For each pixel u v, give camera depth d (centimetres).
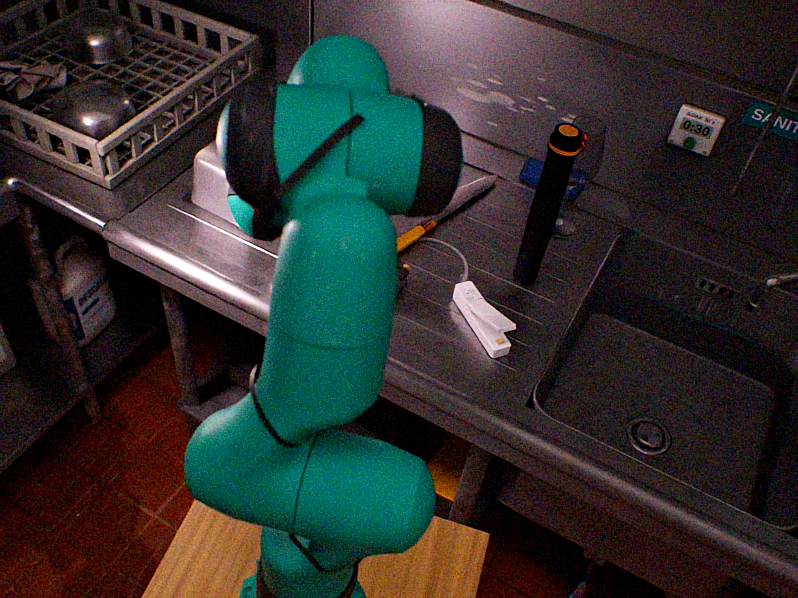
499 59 149.2
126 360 222.6
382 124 63.4
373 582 104.0
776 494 123.9
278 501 71.1
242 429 70.1
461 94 158.6
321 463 71.6
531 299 132.2
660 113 139.8
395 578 104.6
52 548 182.8
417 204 66.3
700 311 150.7
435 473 169.0
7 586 176.0
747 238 146.8
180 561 103.5
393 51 160.3
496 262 137.8
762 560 101.4
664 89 136.6
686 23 131.0
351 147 62.6
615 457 111.1
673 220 150.1
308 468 71.3
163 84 165.1
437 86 160.3
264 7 169.9
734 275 141.8
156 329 231.4
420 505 71.6
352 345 62.4
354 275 59.7
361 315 61.4
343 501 70.5
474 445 128.2
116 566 181.3
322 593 84.5
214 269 129.7
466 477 135.3
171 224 136.9
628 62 136.8
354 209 60.3
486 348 122.8
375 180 64.0
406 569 105.6
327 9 162.0
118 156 146.9
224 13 176.8
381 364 66.6
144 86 166.0
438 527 110.3
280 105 62.4
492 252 139.5
